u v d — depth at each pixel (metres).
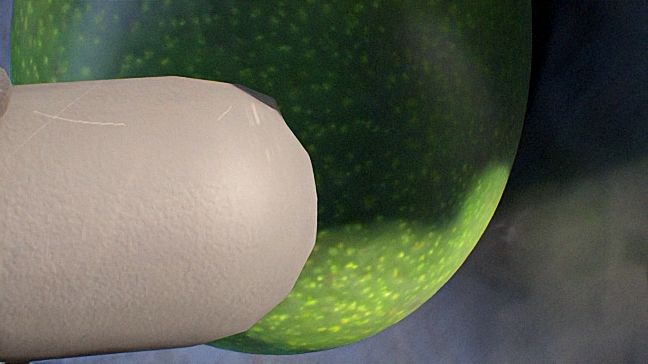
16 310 0.091
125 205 0.091
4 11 0.279
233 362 0.248
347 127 0.167
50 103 0.093
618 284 0.206
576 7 0.209
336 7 0.165
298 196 0.096
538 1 0.213
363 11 0.166
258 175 0.094
